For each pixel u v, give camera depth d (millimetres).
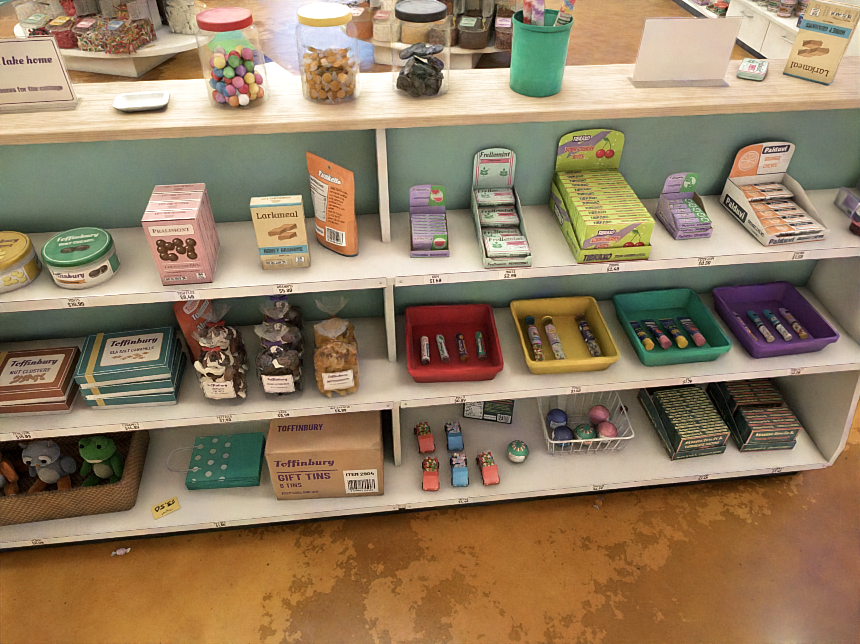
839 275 1807
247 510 1772
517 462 1877
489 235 1494
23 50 1284
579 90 1444
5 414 1535
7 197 1467
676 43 1427
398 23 4454
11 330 1716
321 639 1638
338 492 1786
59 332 1739
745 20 4903
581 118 1378
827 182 1704
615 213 1429
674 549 1832
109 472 1799
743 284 1915
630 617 1685
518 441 1881
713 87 1463
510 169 1555
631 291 1881
